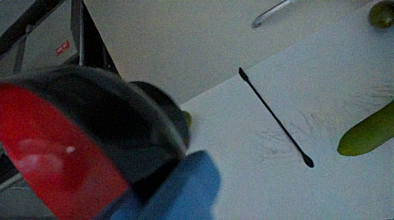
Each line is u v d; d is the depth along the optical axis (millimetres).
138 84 140
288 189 329
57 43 620
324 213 300
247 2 413
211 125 424
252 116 390
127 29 497
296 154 338
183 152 103
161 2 465
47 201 150
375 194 281
